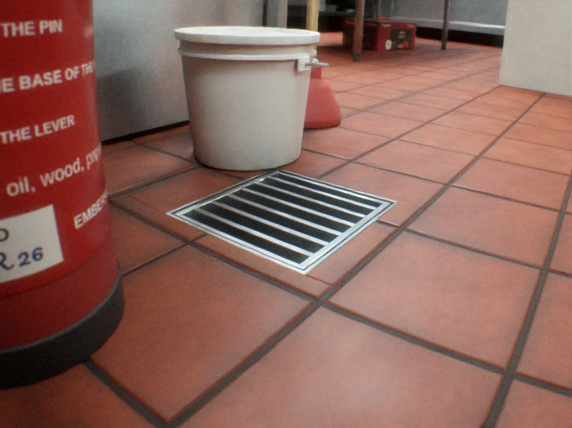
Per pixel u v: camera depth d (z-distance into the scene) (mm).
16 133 212
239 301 355
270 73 597
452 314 359
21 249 223
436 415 257
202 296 356
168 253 416
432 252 456
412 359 306
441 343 324
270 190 590
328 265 420
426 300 376
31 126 219
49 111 229
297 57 613
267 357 297
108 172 589
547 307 370
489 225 523
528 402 267
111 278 301
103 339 284
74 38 243
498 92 1454
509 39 1572
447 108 1150
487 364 305
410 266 428
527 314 363
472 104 1226
